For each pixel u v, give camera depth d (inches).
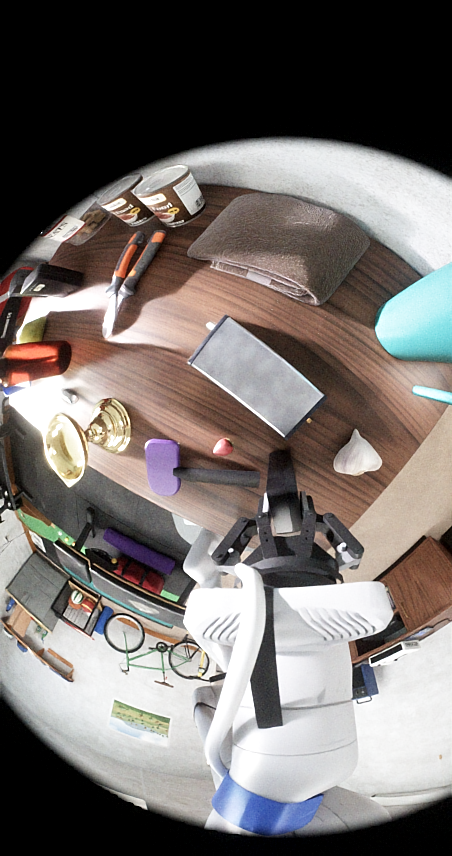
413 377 9.98
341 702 2.61
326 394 10.61
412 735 23.73
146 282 6.36
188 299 7.48
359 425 11.50
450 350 4.89
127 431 10.64
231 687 1.99
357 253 5.63
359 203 3.09
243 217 4.03
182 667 82.16
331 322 8.62
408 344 6.90
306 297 7.66
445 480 45.67
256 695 2.24
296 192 3.30
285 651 3.28
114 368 8.81
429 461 42.85
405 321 5.89
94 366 8.43
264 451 12.14
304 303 8.08
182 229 4.59
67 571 64.70
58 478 40.23
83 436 6.90
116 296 6.10
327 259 5.65
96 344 7.71
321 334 8.97
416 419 11.28
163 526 49.21
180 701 63.43
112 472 12.23
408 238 4.29
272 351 8.51
